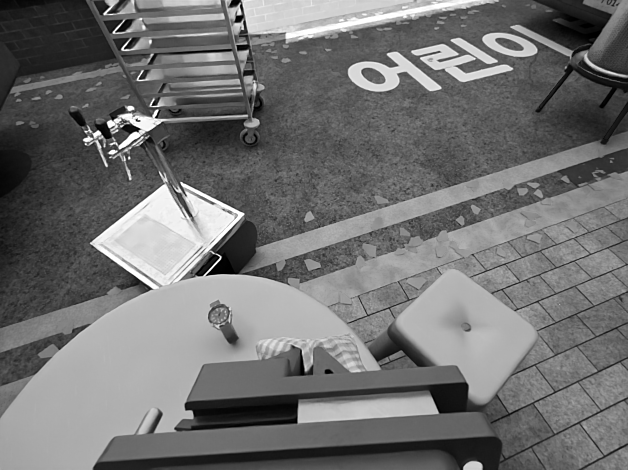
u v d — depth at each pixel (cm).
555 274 137.1
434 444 7.7
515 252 144.8
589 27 285.9
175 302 62.6
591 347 118.0
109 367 55.5
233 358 55.4
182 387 52.9
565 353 117.2
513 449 100.3
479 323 79.5
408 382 9.3
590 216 155.4
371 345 99.9
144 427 9.2
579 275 136.3
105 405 51.8
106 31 147.6
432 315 81.4
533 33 283.7
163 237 124.6
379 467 7.5
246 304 61.6
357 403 9.1
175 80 168.9
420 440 7.6
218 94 189.9
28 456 47.9
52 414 51.3
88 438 49.0
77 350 57.6
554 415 105.4
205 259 117.4
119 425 49.9
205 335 58.2
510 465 97.9
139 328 59.6
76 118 85.5
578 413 105.4
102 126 80.4
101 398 52.4
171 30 149.5
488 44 274.5
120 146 87.6
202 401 9.4
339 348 16.5
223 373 10.4
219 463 7.9
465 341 77.0
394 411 8.7
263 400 9.4
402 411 8.7
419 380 9.4
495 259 143.1
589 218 154.7
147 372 54.6
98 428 49.8
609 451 98.9
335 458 7.8
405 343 80.2
